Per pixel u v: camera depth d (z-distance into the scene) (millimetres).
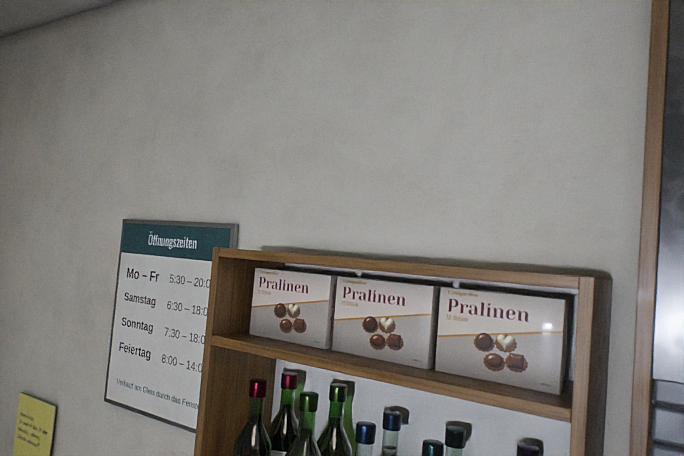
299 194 1234
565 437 870
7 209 1951
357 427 889
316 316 992
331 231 1176
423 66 1092
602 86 906
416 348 880
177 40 1519
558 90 944
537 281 718
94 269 1632
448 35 1068
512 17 1001
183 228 1410
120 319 1517
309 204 1216
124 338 1500
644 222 622
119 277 1537
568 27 945
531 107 967
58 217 1765
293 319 1021
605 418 859
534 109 963
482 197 1000
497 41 1012
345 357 914
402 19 1128
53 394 1689
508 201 974
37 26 1950
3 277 1922
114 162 1627
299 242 1221
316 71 1239
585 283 686
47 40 1907
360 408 1077
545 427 888
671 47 623
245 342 985
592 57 919
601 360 777
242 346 987
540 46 968
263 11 1348
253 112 1335
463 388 759
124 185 1590
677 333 595
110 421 1526
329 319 984
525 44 983
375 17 1165
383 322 918
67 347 1671
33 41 1960
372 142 1141
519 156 970
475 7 1042
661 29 630
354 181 1156
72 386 1639
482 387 767
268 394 1185
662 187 615
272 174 1283
